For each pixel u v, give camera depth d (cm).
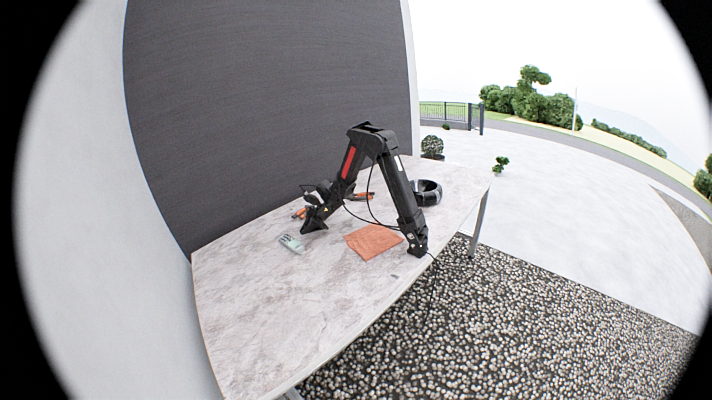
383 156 54.7
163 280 40.5
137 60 28.7
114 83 21.2
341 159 129.4
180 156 62.1
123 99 30.6
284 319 45.3
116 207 25.5
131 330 15.1
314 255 67.4
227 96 68.9
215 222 83.0
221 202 83.1
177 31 36.4
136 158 44.3
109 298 13.0
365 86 122.4
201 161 70.4
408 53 138.6
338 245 71.2
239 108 75.3
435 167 131.8
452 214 80.8
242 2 49.6
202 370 31.0
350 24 95.0
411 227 56.2
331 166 125.6
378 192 105.6
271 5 60.0
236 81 68.9
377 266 60.6
